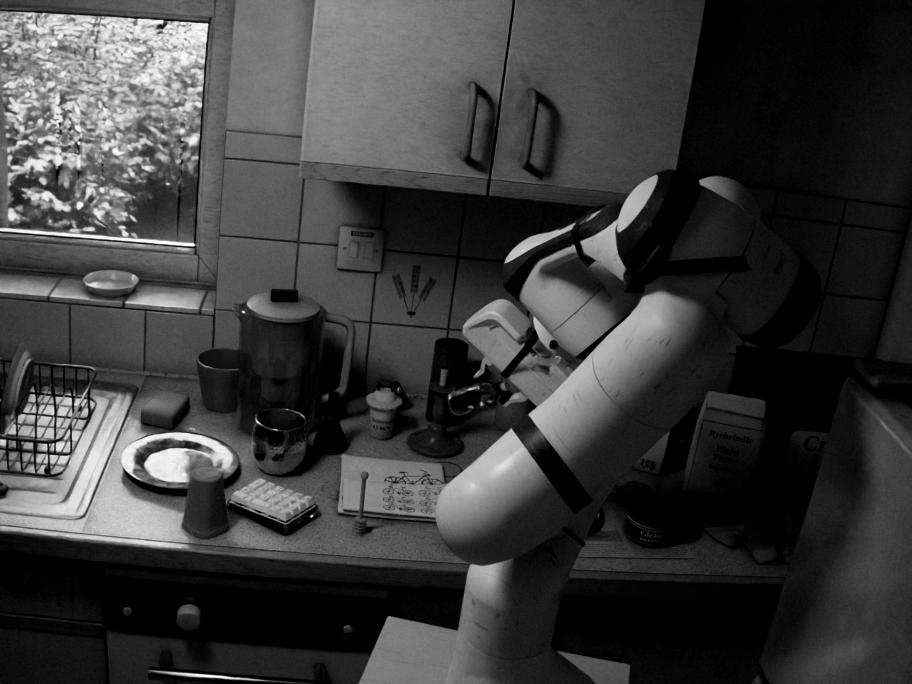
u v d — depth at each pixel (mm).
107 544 1615
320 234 2090
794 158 2104
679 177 1039
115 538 1627
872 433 1025
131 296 2147
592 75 1697
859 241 2174
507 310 1593
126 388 2101
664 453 2020
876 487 1006
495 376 2231
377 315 2162
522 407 2110
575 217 2113
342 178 1731
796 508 1979
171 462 1851
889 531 971
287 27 1942
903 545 943
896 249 2187
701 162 2095
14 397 1792
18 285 2128
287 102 1995
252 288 2122
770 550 1805
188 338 2151
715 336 1012
